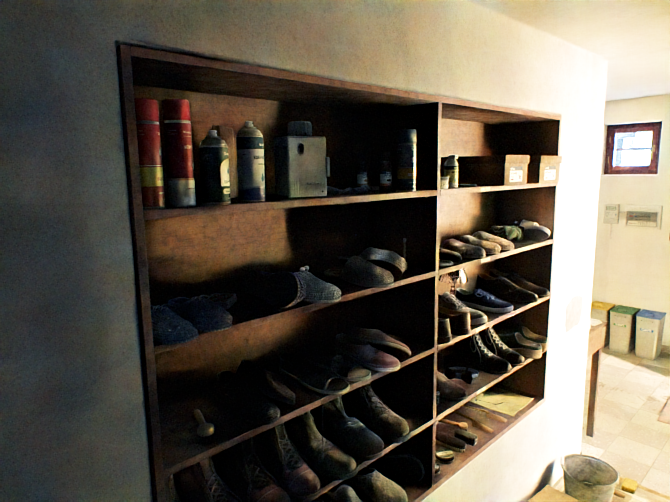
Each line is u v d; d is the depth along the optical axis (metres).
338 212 1.729
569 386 2.726
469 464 1.988
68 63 0.828
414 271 1.660
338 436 1.588
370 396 1.681
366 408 1.667
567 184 2.403
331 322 1.762
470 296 2.174
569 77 2.284
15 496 0.841
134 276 0.948
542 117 2.126
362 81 1.331
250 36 1.067
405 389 1.830
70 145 0.843
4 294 0.799
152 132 0.962
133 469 0.984
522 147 2.391
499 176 1.891
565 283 2.525
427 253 1.682
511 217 2.476
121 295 0.931
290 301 1.209
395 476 1.821
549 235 2.231
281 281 1.246
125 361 0.950
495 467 2.163
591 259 2.760
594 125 2.577
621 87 4.043
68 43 0.825
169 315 1.042
